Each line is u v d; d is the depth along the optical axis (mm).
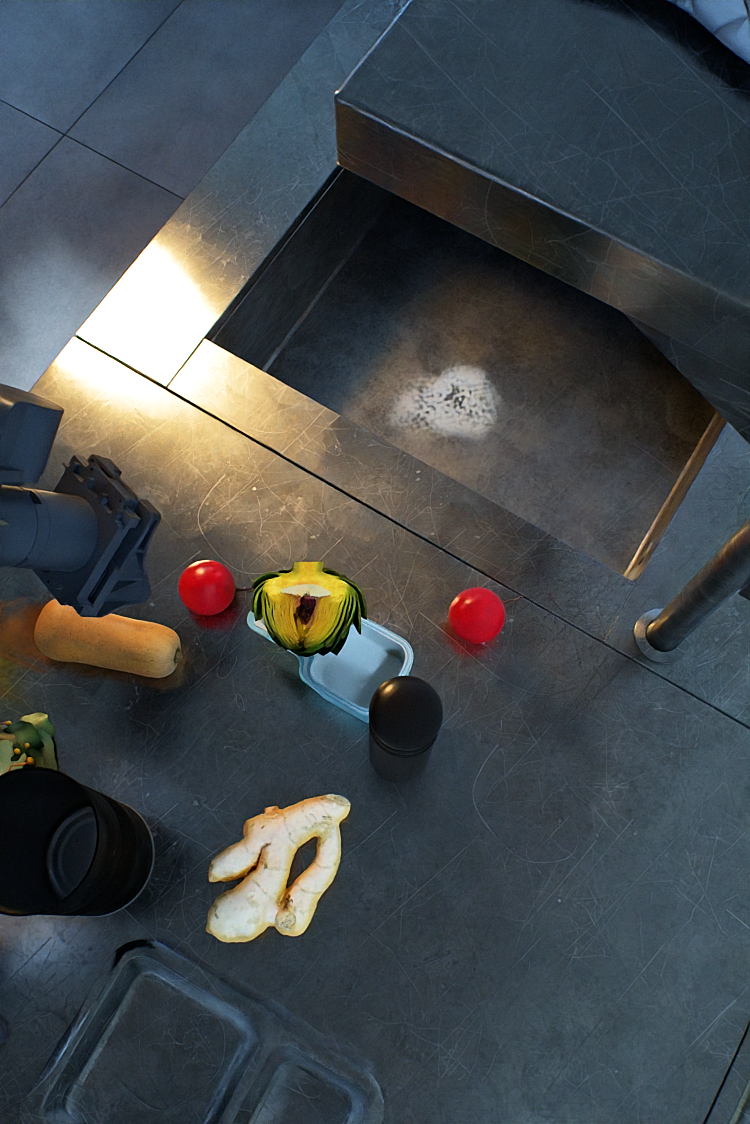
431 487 1030
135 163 2219
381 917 898
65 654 931
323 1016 872
